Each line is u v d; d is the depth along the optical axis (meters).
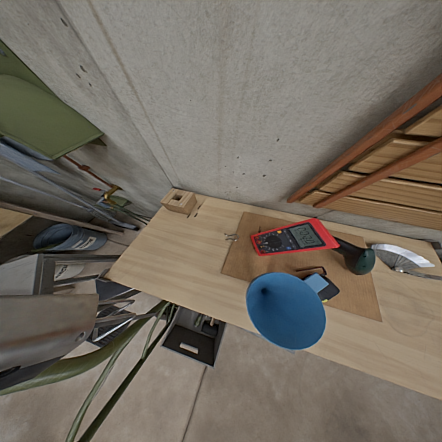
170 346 0.592
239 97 0.176
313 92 0.152
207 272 0.339
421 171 0.169
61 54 0.184
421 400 0.737
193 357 0.567
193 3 0.118
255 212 0.447
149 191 0.635
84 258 0.541
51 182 0.713
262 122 0.198
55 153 0.256
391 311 0.290
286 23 0.115
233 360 0.830
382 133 0.150
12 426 0.697
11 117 0.215
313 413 0.714
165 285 0.323
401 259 0.349
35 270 0.380
